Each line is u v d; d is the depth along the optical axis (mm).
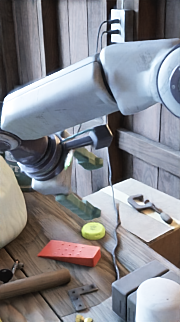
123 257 923
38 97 400
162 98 335
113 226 1043
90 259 887
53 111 403
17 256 938
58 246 955
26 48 2660
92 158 651
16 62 2833
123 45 351
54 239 997
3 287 792
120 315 742
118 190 1528
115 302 744
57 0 2179
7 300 806
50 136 529
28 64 2694
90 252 906
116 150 1976
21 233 1027
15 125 434
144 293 529
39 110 404
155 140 1765
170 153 1635
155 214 1356
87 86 365
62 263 909
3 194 930
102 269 885
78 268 891
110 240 986
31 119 420
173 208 1392
